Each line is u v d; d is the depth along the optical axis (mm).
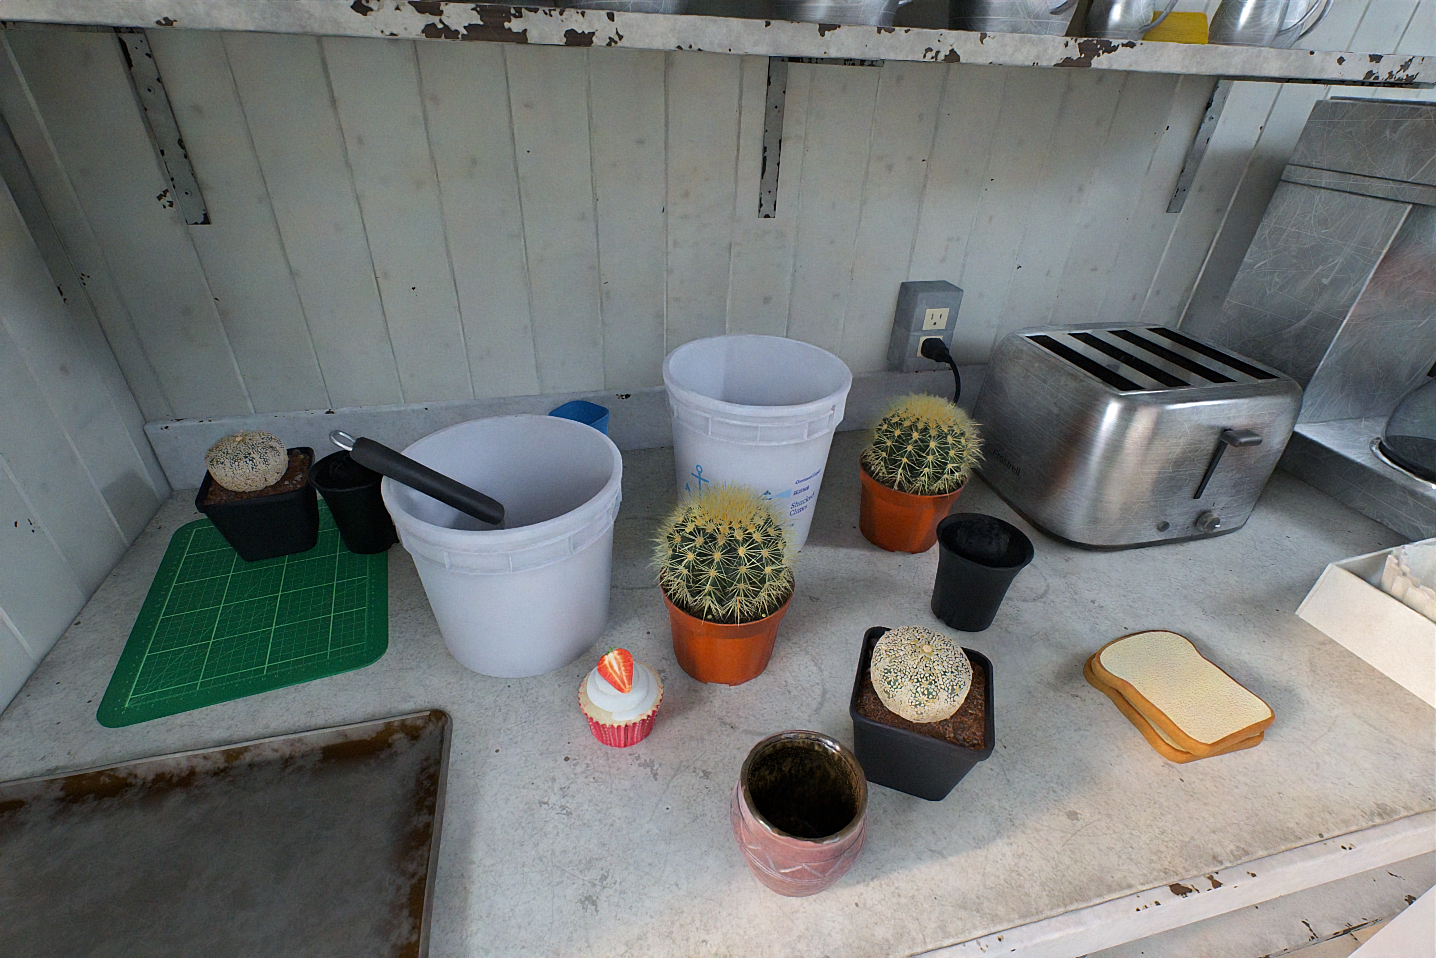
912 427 689
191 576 689
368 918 428
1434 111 743
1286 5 639
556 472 672
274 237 720
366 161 703
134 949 409
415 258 764
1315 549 806
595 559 573
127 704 556
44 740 528
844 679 609
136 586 678
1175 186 950
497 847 470
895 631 497
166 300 727
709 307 879
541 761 528
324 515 785
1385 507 823
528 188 753
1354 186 821
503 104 705
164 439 786
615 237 804
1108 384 724
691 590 550
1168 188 949
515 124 717
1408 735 580
